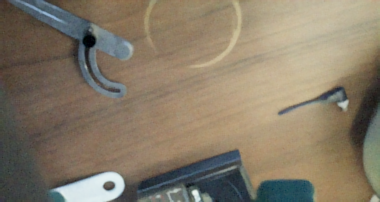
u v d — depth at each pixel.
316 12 0.540
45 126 0.577
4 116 0.053
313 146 0.597
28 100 0.566
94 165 0.597
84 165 0.597
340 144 0.597
